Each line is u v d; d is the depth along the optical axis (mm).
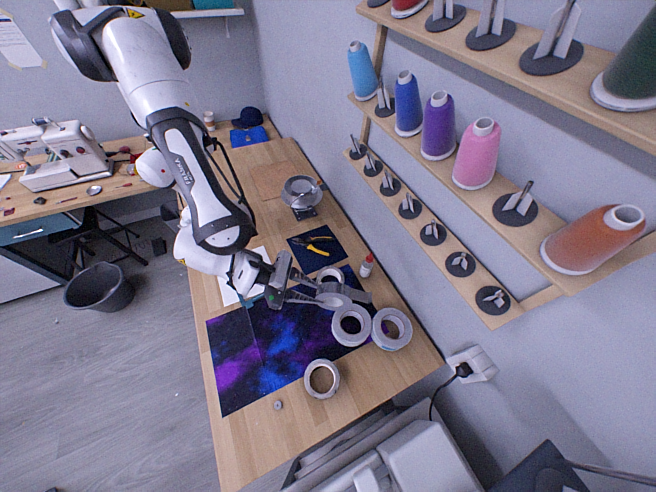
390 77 564
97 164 1312
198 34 1404
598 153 289
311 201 964
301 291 846
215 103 1719
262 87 1773
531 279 418
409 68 505
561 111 307
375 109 552
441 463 580
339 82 778
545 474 298
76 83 1336
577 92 240
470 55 313
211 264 486
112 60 366
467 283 482
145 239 2032
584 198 315
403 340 716
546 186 351
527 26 293
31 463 1181
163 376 1440
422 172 574
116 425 1290
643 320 301
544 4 286
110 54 363
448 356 736
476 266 487
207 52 1485
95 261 1884
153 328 1603
